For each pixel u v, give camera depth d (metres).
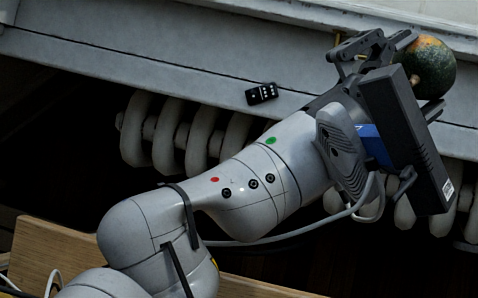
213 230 1.549
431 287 1.540
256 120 1.123
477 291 1.540
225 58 0.957
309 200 0.545
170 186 0.475
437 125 0.948
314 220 1.558
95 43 0.956
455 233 1.559
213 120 1.074
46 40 0.955
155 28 0.961
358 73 0.642
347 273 1.541
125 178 1.562
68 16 0.961
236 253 0.538
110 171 1.564
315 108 0.569
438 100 0.693
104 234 0.433
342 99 0.580
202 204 0.469
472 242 1.075
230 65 0.955
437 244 1.555
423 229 1.560
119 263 0.432
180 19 0.964
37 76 1.402
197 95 0.948
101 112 1.584
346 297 1.533
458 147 0.944
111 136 1.576
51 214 1.544
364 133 0.527
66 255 0.825
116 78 0.949
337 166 0.530
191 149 1.048
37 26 0.958
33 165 1.561
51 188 1.553
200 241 0.474
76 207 1.548
